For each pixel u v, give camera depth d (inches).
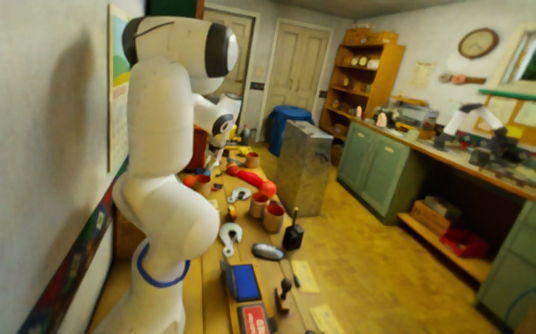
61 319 15.72
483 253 69.21
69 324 17.09
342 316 24.45
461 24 86.95
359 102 132.90
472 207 78.08
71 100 13.89
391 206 83.86
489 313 57.43
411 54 104.74
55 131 12.50
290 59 140.43
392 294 59.63
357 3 109.94
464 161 66.98
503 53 74.76
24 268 11.22
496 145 67.37
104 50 18.40
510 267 53.78
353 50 140.21
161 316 18.30
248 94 140.65
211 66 15.32
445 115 89.05
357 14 130.50
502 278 54.90
